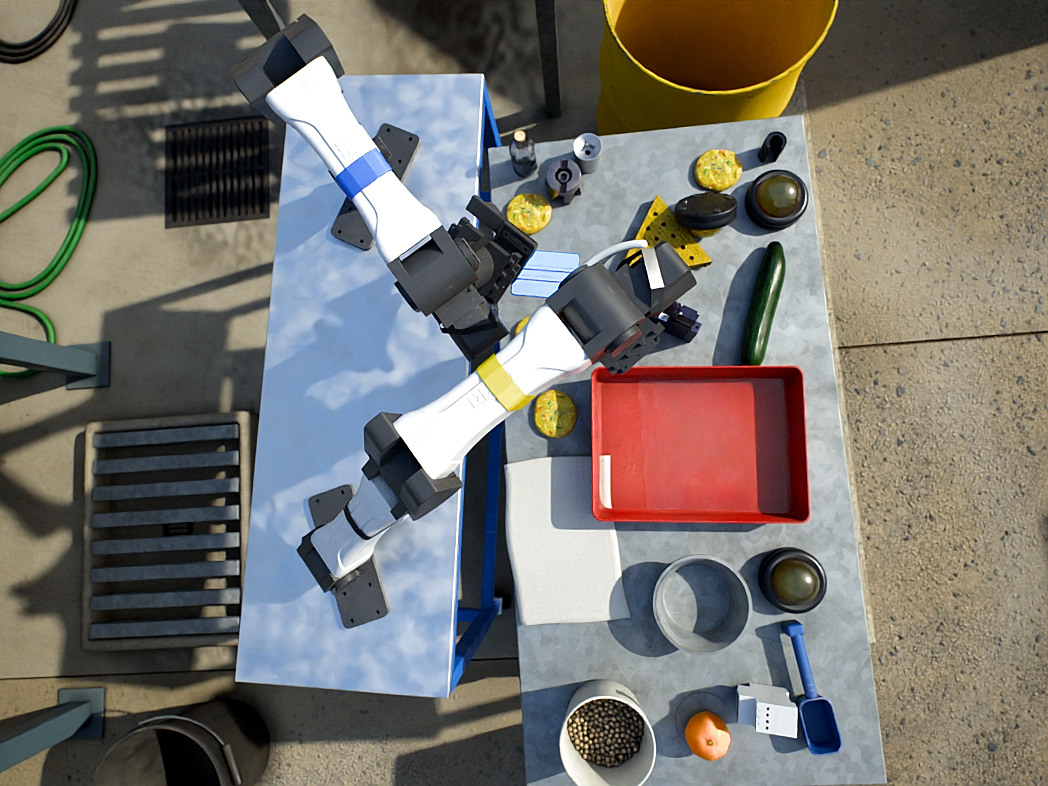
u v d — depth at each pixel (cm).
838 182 162.6
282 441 100.1
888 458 153.7
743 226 100.9
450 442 58.7
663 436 97.4
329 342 101.4
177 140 181.2
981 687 146.0
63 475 172.3
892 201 160.8
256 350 171.5
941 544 150.3
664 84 107.3
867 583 150.8
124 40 186.5
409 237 62.2
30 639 167.7
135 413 172.5
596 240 102.8
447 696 93.3
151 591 165.0
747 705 86.8
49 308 178.5
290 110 58.6
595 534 96.9
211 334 173.2
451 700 156.2
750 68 147.2
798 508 92.9
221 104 181.2
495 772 153.3
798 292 98.9
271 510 99.0
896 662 148.2
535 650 96.1
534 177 105.0
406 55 177.8
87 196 179.8
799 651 89.9
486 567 139.3
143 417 172.1
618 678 94.6
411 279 63.0
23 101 187.2
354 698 158.4
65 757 163.2
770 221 98.0
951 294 156.8
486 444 162.9
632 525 97.0
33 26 189.9
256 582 97.9
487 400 58.5
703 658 93.9
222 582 163.6
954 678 146.7
